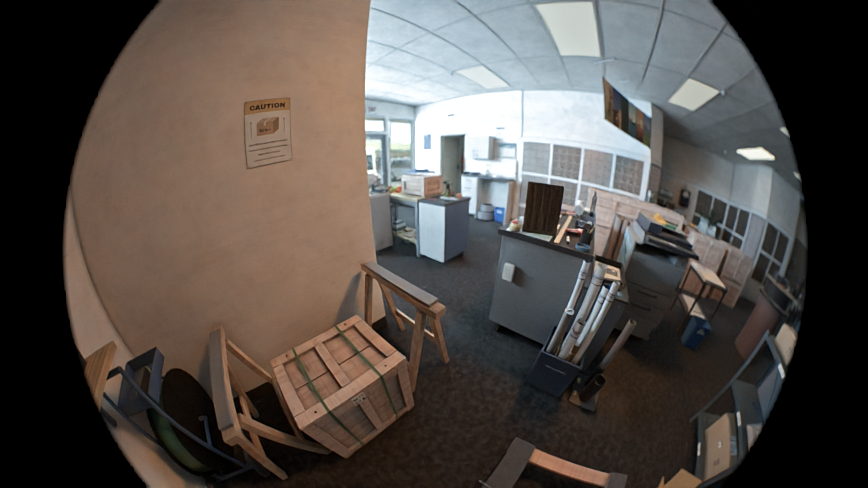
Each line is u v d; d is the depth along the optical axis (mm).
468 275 2551
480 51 1986
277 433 489
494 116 3948
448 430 937
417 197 2715
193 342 564
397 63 2396
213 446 299
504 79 2909
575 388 1061
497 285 1543
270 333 985
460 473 682
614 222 1813
